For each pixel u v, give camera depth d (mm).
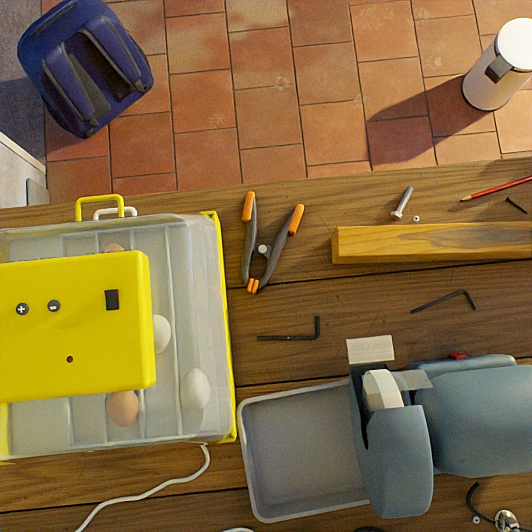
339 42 1770
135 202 772
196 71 1759
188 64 1763
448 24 1775
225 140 1716
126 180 1697
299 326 738
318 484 701
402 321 737
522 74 1480
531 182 769
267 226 763
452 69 1747
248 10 1794
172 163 1705
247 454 676
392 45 1765
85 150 1716
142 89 1648
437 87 1737
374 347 633
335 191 771
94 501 703
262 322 740
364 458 609
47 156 1715
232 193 772
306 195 770
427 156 1697
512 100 1726
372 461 558
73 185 1697
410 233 686
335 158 1700
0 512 708
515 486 699
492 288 744
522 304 739
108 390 519
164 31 1786
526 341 730
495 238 683
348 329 737
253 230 739
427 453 499
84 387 518
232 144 1713
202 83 1751
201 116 1731
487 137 1705
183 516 698
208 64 1762
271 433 712
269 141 1713
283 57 1763
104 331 527
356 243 686
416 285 746
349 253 684
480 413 539
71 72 1355
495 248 682
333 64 1756
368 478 595
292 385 725
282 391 723
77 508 701
